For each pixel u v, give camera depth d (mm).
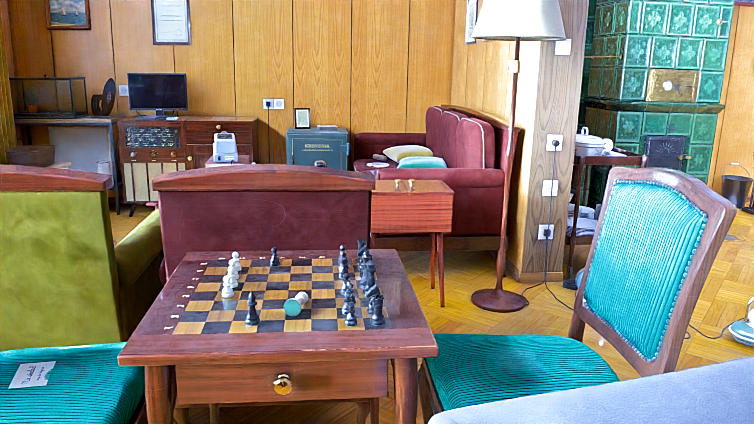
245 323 1057
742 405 822
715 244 1078
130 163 4243
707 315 2802
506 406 774
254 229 1560
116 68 4476
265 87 4646
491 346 1410
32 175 1439
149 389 981
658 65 4288
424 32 4679
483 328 2626
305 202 1550
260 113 4693
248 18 4498
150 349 953
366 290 1206
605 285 1386
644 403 799
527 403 781
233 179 1502
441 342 1455
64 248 1518
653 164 4462
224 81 4597
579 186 3135
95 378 1218
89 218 1498
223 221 1542
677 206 1188
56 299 1564
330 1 4536
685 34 4247
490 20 2480
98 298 1577
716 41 4290
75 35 4379
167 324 1047
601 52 4591
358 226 1590
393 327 1061
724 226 1065
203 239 1553
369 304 1114
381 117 4814
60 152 4466
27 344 1600
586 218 3481
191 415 1917
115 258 1573
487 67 3799
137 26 4417
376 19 4610
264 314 1102
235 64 4574
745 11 4937
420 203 2685
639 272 1262
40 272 1533
